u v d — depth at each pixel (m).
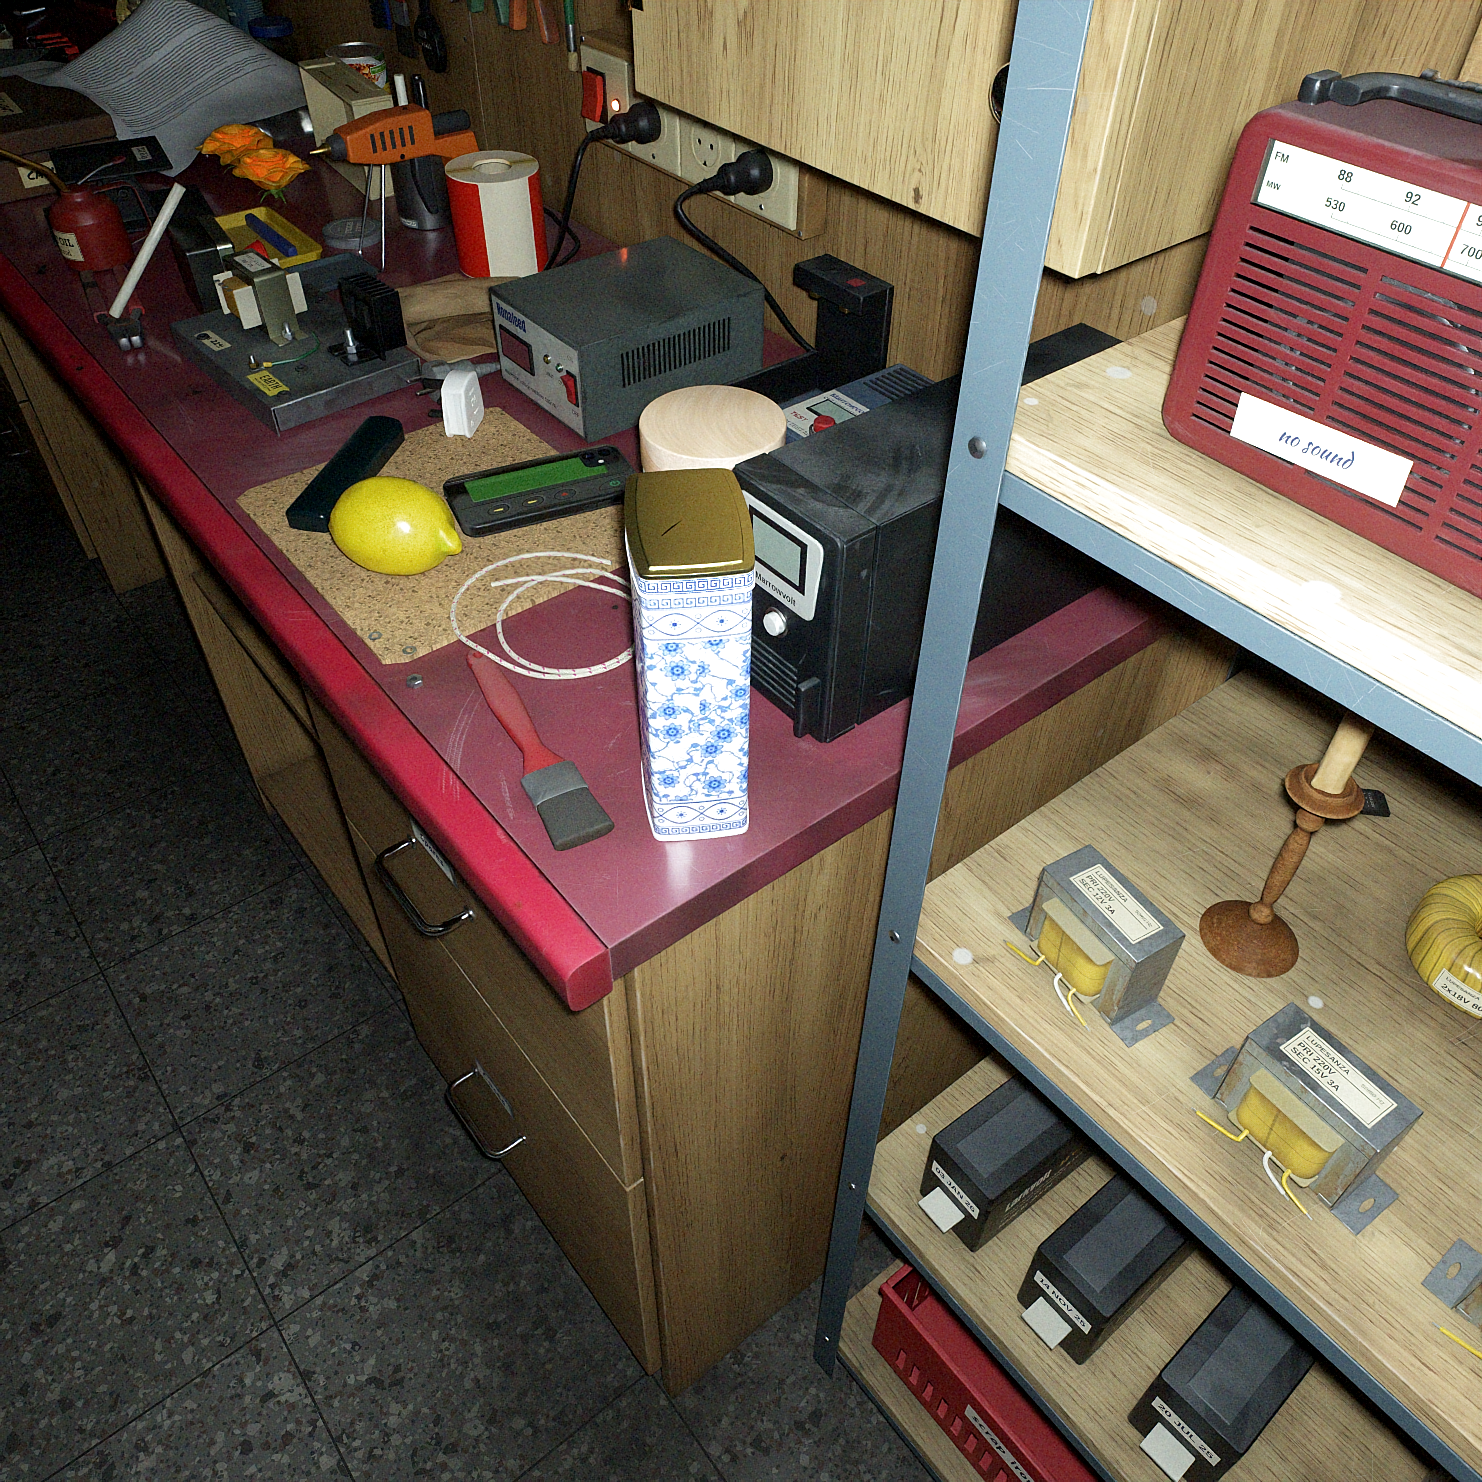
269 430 1.077
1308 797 0.641
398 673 0.840
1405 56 0.673
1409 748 0.860
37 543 2.404
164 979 1.661
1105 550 0.484
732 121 0.813
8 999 1.635
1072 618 0.891
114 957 1.686
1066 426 0.502
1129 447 0.490
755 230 1.183
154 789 1.920
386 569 0.886
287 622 0.880
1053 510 0.497
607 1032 0.770
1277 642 0.438
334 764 1.127
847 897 0.856
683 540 0.610
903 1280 1.142
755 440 0.802
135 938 1.710
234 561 0.935
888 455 0.739
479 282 1.266
